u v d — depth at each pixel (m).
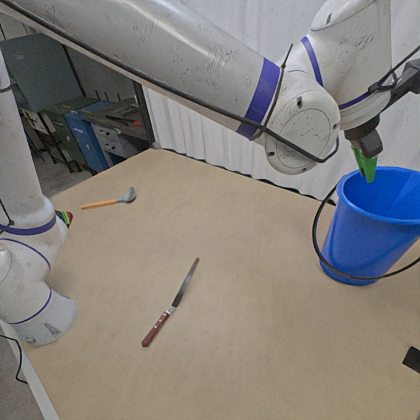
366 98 0.378
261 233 0.940
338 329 0.655
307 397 0.559
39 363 0.699
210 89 0.284
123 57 0.267
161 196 1.207
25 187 0.559
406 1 0.571
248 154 1.165
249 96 0.289
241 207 1.066
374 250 0.606
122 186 1.324
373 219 0.534
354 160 0.844
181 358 0.656
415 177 0.628
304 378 0.586
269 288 0.769
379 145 0.430
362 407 0.534
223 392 0.588
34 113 3.030
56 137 4.783
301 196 1.063
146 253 0.948
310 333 0.657
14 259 0.598
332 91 0.378
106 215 1.158
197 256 0.902
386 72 0.359
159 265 0.896
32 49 2.677
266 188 1.138
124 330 0.735
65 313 0.748
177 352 0.669
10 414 1.466
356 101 0.383
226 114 0.276
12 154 0.495
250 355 0.639
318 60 0.346
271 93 0.289
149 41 0.253
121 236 1.037
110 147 2.409
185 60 0.264
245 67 0.274
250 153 1.156
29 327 0.682
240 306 0.739
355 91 0.372
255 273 0.815
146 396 0.604
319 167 0.958
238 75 0.276
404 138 0.726
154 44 0.255
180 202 1.151
